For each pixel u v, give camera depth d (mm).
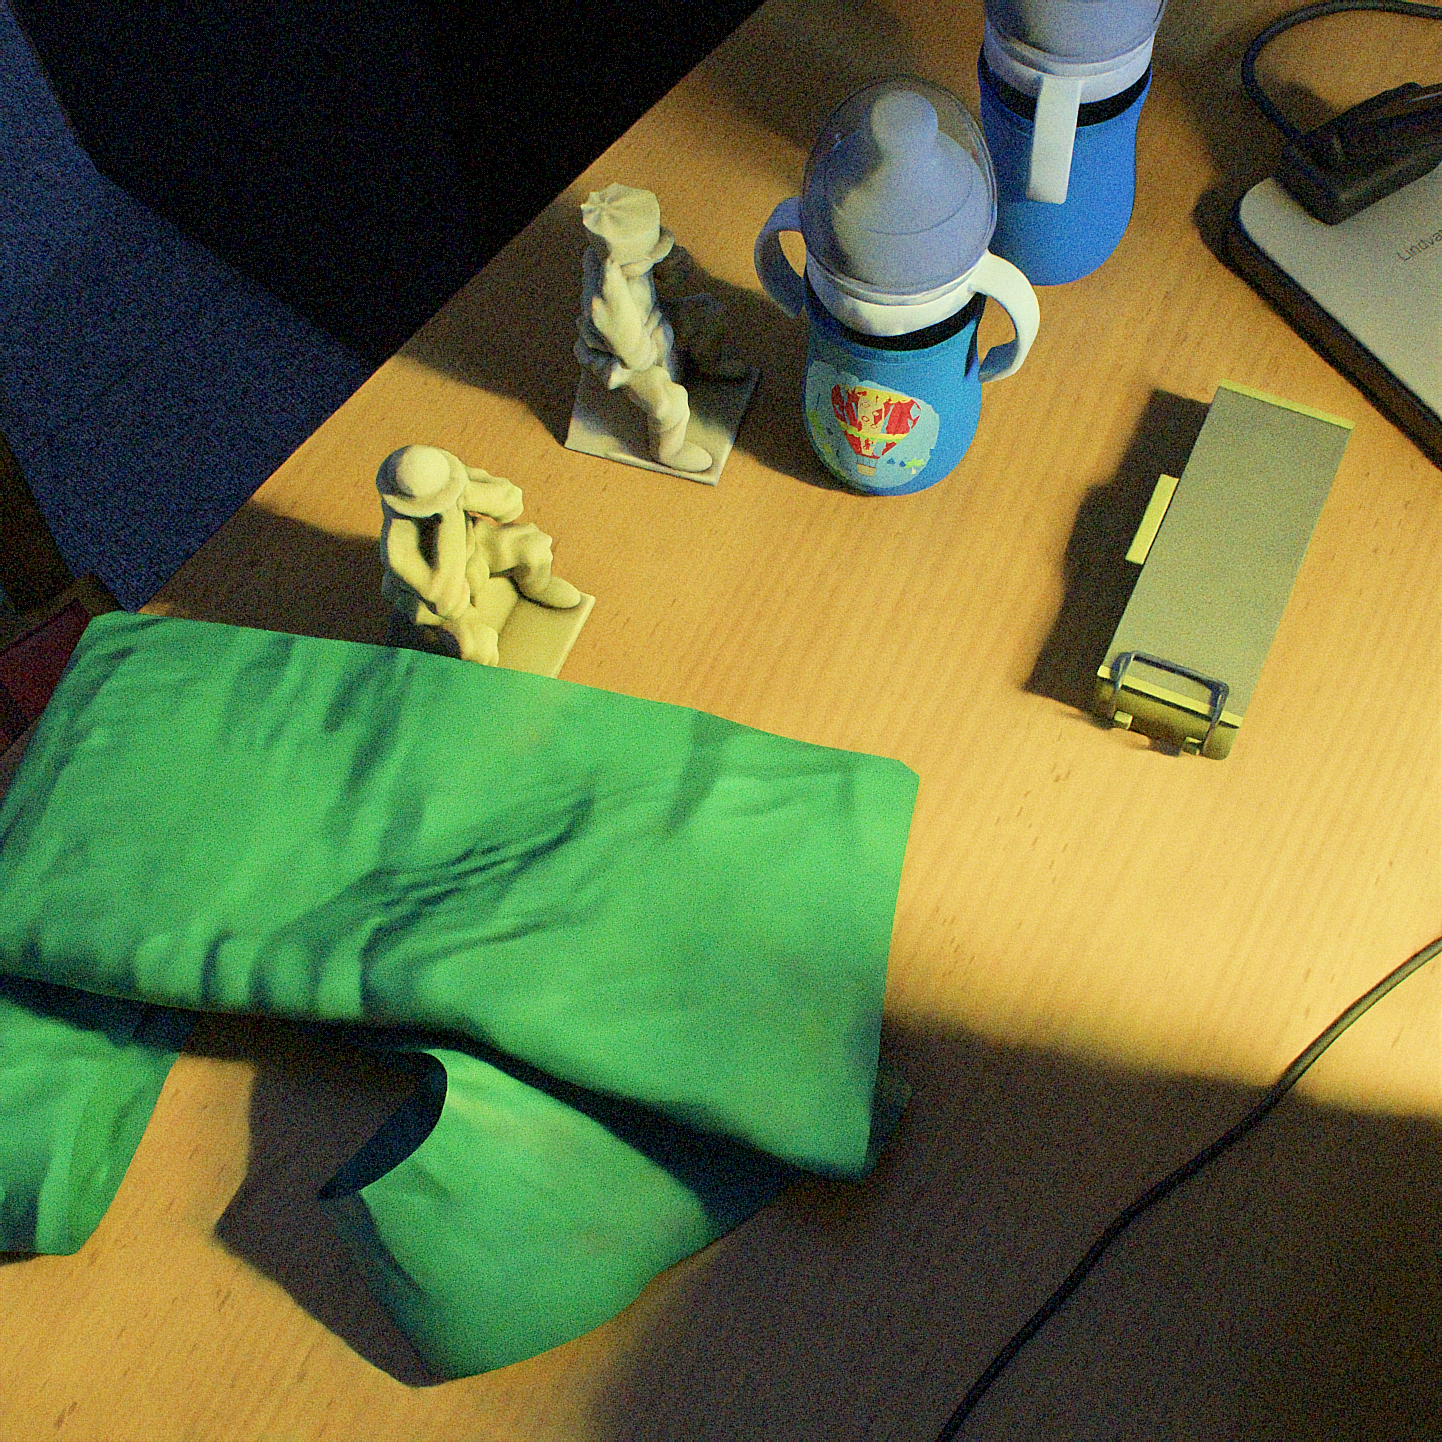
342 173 1412
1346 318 748
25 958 637
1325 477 705
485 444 764
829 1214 623
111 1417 603
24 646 1042
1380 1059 638
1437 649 705
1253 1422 588
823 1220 622
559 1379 603
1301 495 702
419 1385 604
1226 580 687
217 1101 648
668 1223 609
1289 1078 632
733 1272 616
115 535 1638
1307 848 672
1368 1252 610
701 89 844
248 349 1721
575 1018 587
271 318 1736
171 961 619
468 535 675
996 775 690
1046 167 691
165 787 664
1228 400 722
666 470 750
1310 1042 641
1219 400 722
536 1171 589
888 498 744
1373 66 835
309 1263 622
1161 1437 588
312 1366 608
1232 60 839
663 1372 603
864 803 678
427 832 662
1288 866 670
